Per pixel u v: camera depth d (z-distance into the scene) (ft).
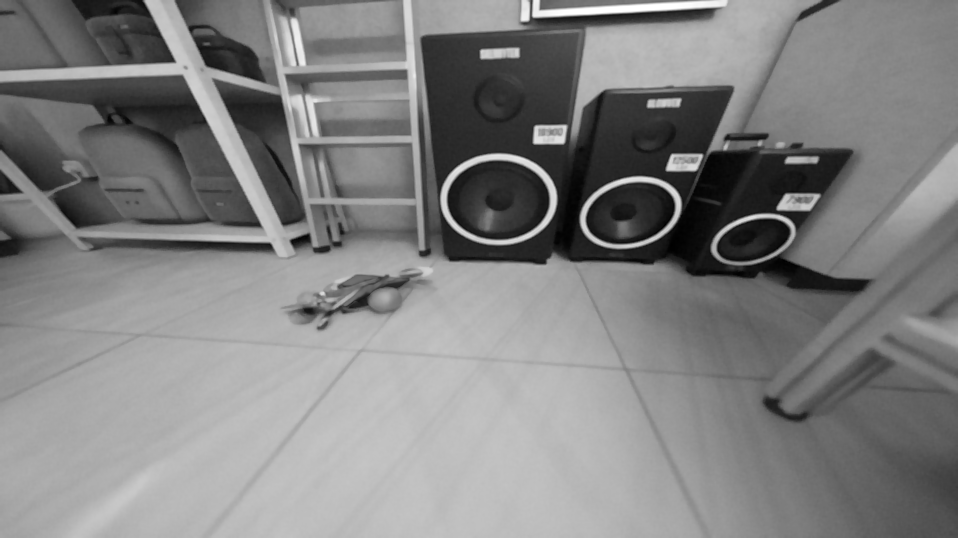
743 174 2.026
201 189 3.070
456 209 2.586
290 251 3.124
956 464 1.011
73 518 0.872
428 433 1.134
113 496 0.928
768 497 0.917
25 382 1.403
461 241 2.761
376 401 1.284
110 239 3.880
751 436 1.116
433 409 1.242
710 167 2.378
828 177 1.957
